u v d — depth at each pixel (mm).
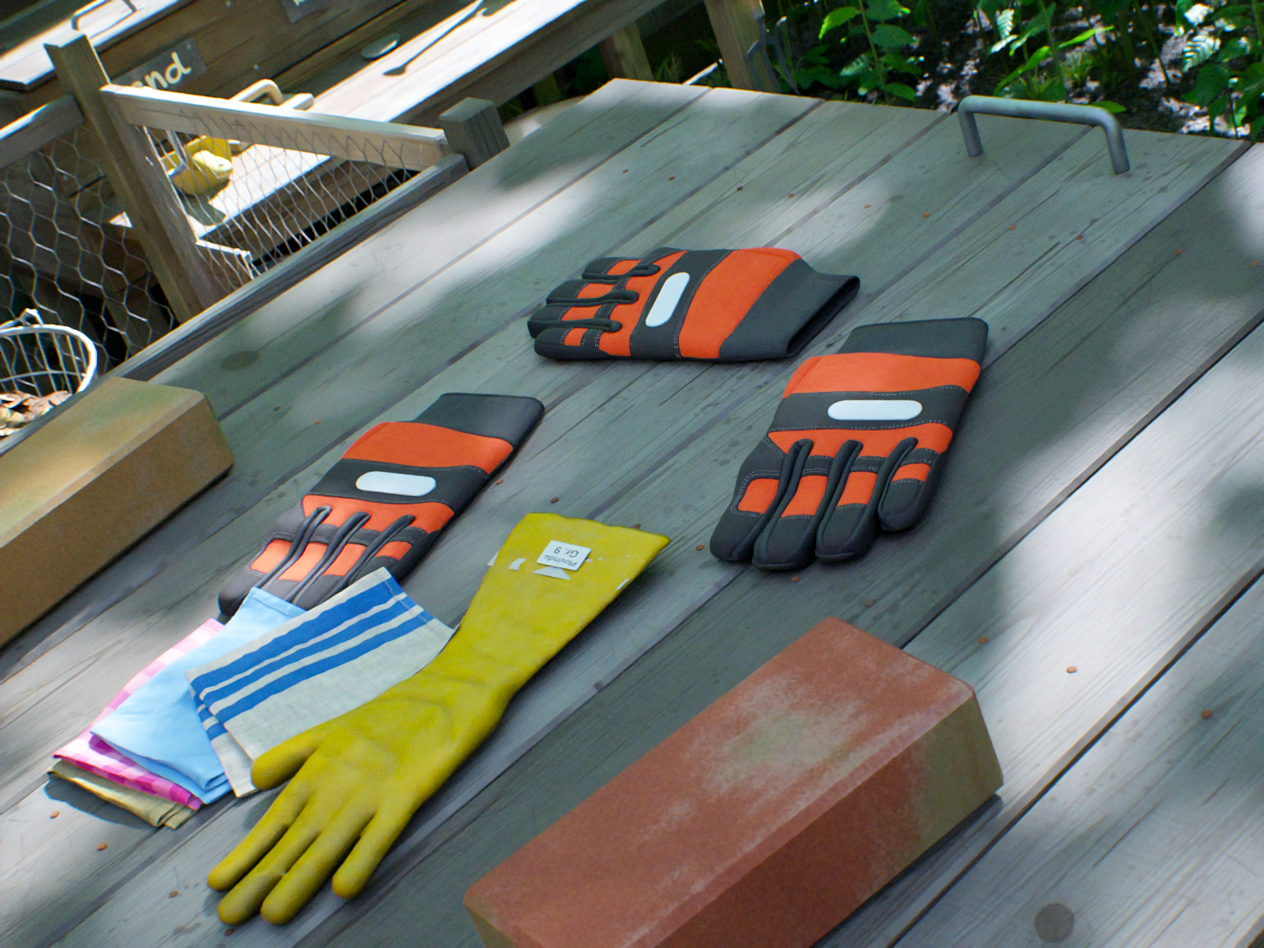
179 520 1566
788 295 1531
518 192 1891
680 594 1286
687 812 1000
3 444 1889
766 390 1460
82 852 1253
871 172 1708
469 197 1917
